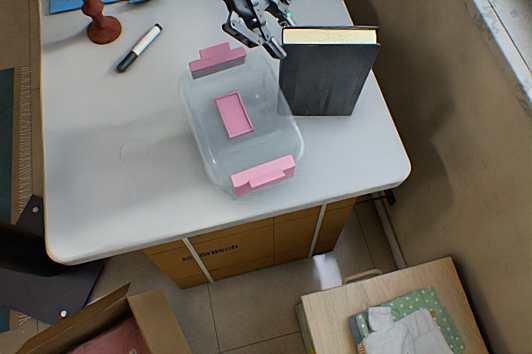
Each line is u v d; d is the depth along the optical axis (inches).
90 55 33.38
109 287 54.70
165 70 32.89
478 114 31.90
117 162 29.80
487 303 36.38
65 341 47.25
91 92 32.03
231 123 25.81
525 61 25.86
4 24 71.46
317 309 36.47
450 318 34.47
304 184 29.32
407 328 33.30
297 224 42.80
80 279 54.36
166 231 27.90
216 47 27.52
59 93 31.98
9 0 73.55
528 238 29.21
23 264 46.50
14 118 64.14
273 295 54.58
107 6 35.39
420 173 44.00
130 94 32.00
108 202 28.63
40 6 35.37
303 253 53.95
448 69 34.55
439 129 38.20
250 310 53.83
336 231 48.74
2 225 41.86
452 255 40.98
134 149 30.21
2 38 70.29
